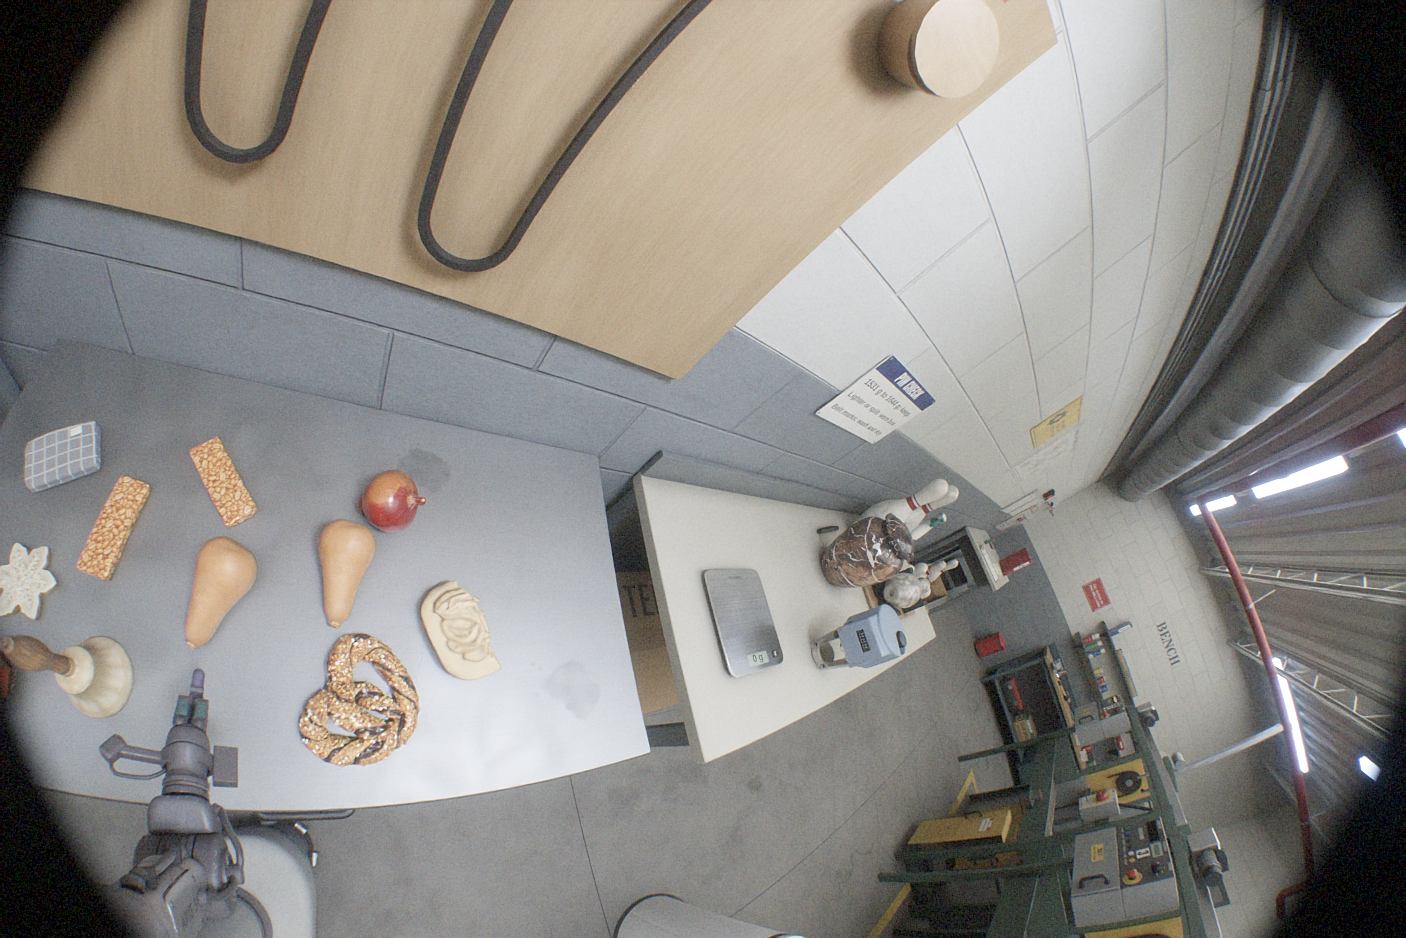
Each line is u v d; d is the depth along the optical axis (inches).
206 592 8.76
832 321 23.84
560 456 27.52
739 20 8.91
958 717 122.06
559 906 31.22
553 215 13.83
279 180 8.24
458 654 15.77
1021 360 33.15
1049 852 44.71
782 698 30.02
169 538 9.05
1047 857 44.52
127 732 4.78
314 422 16.47
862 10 8.70
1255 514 61.91
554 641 20.44
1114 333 32.56
